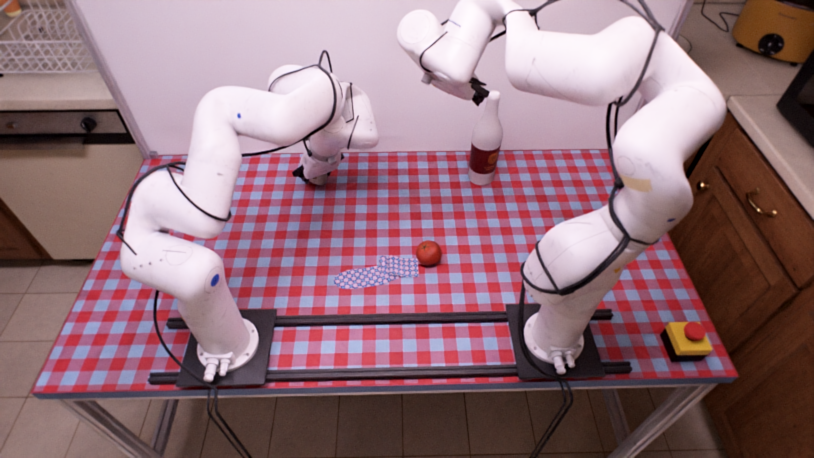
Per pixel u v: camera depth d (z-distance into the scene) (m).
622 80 0.603
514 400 1.792
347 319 1.101
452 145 1.505
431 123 1.441
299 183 1.421
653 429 1.303
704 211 1.661
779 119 1.405
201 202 0.801
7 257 2.037
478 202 1.374
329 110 0.900
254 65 1.286
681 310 1.145
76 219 1.884
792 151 1.311
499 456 1.664
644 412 1.765
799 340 1.263
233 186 0.837
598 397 1.801
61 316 2.013
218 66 1.285
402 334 1.100
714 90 0.617
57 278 2.139
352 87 1.129
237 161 0.826
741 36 1.651
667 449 1.681
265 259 1.238
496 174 1.451
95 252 2.037
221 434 1.707
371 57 1.278
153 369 1.042
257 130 0.826
